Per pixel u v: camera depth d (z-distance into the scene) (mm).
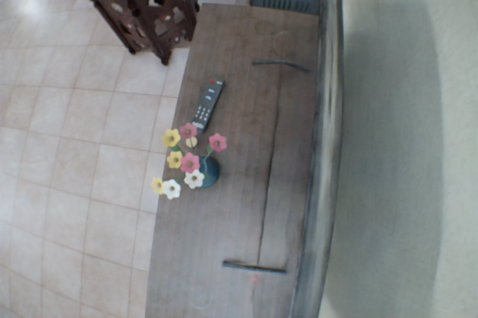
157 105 1305
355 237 456
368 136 471
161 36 1149
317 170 200
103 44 1385
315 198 196
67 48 1389
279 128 546
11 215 1192
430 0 273
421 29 301
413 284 253
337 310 454
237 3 1423
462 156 215
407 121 335
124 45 1250
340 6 230
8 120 1305
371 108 470
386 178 379
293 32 487
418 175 293
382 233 360
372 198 417
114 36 1393
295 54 413
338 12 228
